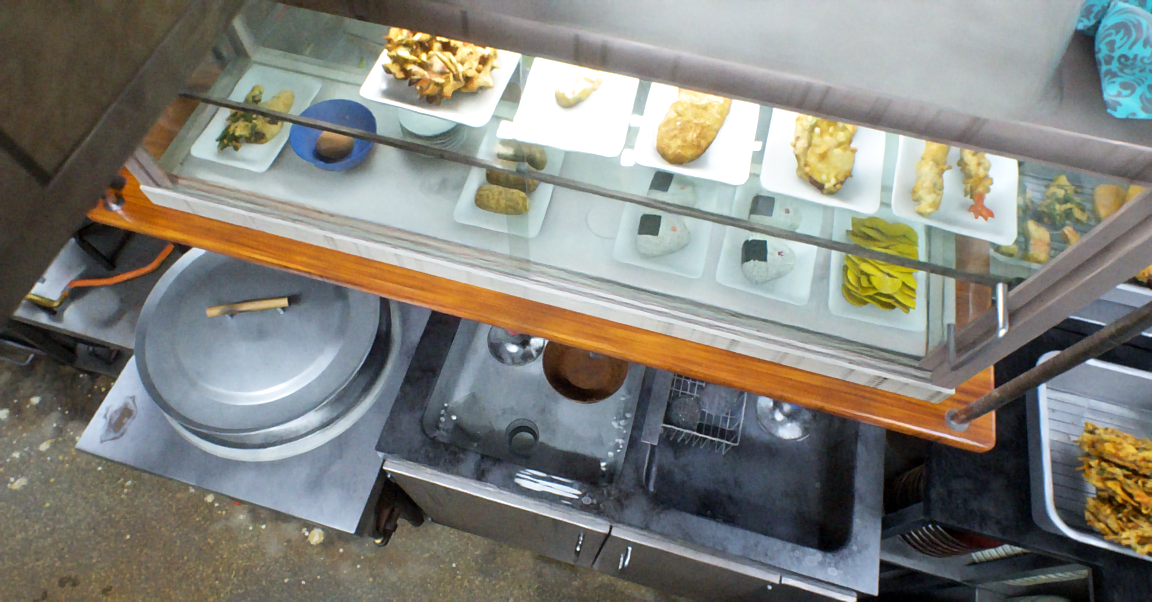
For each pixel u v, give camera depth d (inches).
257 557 71.39
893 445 56.89
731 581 48.90
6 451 76.26
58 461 75.83
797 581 44.45
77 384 80.16
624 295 33.83
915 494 47.90
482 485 45.66
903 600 64.71
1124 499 35.79
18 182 5.73
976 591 51.97
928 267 26.83
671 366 34.13
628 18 19.64
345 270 36.37
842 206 26.45
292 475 49.83
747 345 33.38
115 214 37.85
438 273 35.88
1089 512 37.08
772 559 42.39
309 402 48.53
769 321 33.83
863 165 27.90
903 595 64.82
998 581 49.36
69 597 69.28
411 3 20.12
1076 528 38.16
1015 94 17.81
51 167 6.17
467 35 20.62
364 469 50.12
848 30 17.72
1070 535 35.81
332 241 36.03
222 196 36.47
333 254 36.84
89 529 72.45
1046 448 37.99
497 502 46.82
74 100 6.22
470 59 28.38
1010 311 26.49
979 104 18.09
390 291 35.84
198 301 51.46
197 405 48.29
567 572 71.18
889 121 19.08
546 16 19.52
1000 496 39.80
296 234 36.57
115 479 74.99
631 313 33.78
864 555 42.60
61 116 6.14
